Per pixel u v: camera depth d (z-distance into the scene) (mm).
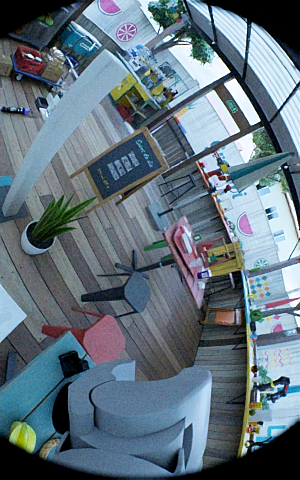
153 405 61
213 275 2311
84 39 1863
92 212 1693
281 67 1219
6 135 1097
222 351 2157
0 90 1085
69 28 1619
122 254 1843
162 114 3457
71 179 1598
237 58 2080
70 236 1380
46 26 1325
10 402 220
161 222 2791
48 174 1380
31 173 700
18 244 998
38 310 955
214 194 3261
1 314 359
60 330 830
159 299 2103
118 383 84
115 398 66
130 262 1905
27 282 966
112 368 109
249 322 2149
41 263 1093
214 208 3680
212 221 3797
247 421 872
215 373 1850
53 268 1156
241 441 697
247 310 2278
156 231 2694
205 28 2160
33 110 1407
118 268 1716
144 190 2891
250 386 1218
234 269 2154
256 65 1718
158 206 2932
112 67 359
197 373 105
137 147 1375
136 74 2941
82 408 54
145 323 1730
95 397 65
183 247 1311
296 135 1889
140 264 2044
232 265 2239
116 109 3359
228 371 1774
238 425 1021
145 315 1779
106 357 759
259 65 1625
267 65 1463
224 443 897
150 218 2658
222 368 1870
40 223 819
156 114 3531
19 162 1160
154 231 2638
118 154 1427
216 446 901
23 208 1091
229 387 1539
